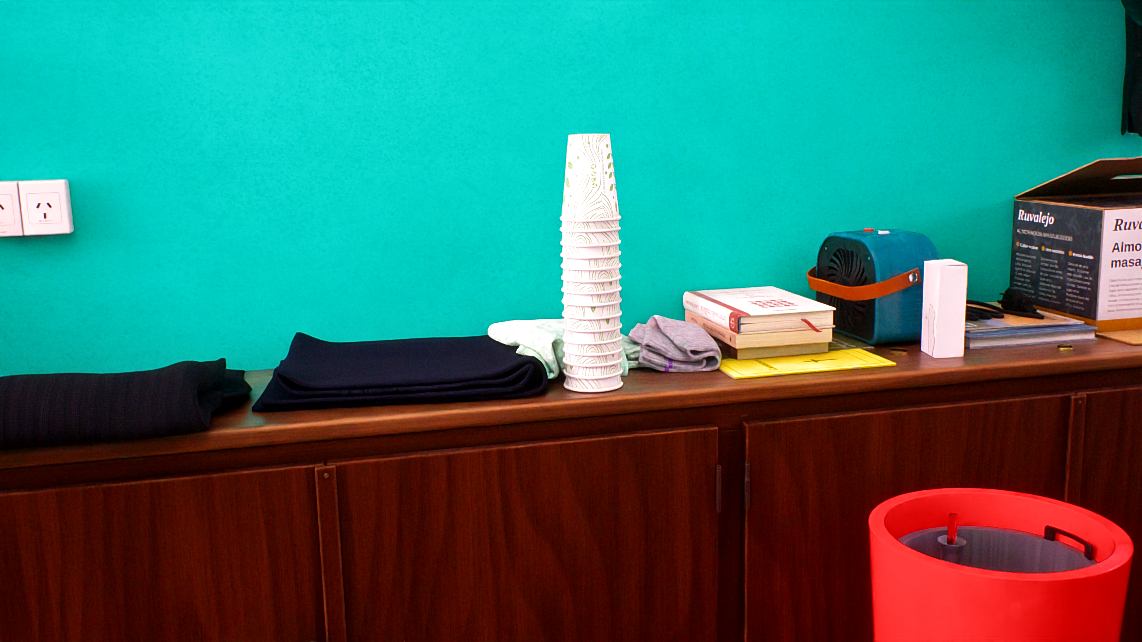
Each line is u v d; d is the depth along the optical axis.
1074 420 1.600
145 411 1.282
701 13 1.740
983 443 1.578
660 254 1.795
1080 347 1.668
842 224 1.863
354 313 1.692
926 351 1.650
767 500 1.511
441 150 1.681
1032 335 1.697
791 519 1.525
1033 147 1.925
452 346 1.648
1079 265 1.775
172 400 1.291
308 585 1.376
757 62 1.777
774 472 1.506
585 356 1.459
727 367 1.575
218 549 1.341
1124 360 1.627
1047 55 1.900
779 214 1.832
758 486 1.503
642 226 1.779
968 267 1.936
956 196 1.906
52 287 1.582
